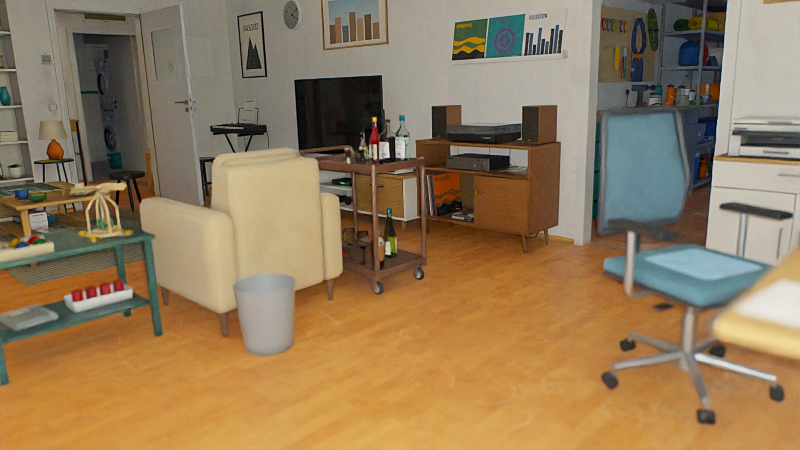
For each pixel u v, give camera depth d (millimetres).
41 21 5544
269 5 6265
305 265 2979
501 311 2996
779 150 2867
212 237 2598
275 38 6292
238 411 2116
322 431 1978
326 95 5441
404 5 4947
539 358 2467
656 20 5597
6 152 5464
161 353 2609
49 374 2434
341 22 5510
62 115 5768
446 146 4740
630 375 2301
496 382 2276
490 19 4376
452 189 4636
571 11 3932
